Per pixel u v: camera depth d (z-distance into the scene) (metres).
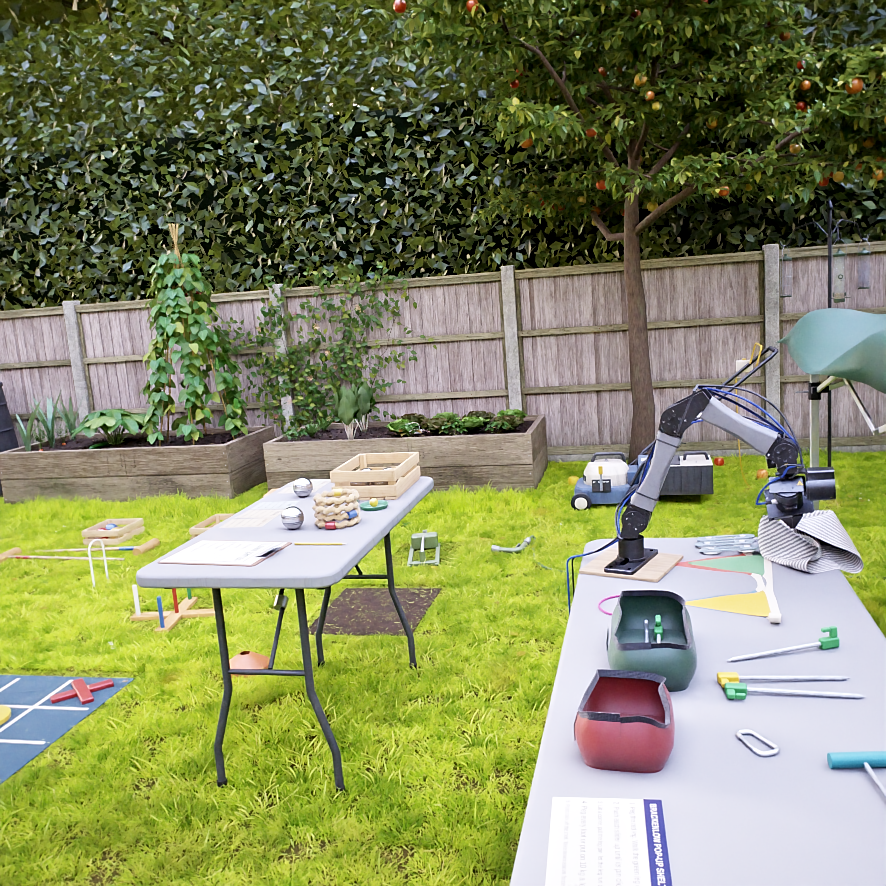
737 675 1.519
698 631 1.757
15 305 8.640
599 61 6.076
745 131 5.649
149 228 8.564
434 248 8.007
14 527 6.372
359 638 3.754
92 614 4.326
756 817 1.148
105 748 2.983
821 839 1.094
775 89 5.910
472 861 2.261
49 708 3.334
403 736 2.923
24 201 8.416
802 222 7.314
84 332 7.878
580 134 5.264
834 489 1.961
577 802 1.209
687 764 1.284
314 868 2.265
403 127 7.867
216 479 6.669
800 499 2.033
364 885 2.185
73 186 8.567
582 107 6.197
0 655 3.916
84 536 5.663
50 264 8.864
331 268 7.738
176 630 4.059
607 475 5.604
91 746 2.997
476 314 7.094
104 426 7.194
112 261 8.712
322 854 2.338
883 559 4.244
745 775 1.245
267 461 6.551
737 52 6.256
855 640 1.661
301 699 3.262
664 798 1.205
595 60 5.927
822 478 1.972
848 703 1.426
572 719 1.442
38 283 8.455
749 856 1.073
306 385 7.434
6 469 7.052
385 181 7.990
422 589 4.365
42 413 7.448
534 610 3.895
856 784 1.204
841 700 1.438
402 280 7.136
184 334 6.841
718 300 6.679
